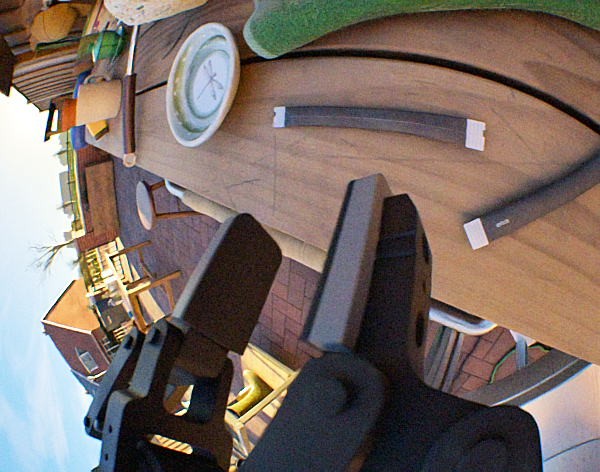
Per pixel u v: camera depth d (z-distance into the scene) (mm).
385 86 101
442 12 69
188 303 57
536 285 81
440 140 92
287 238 239
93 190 3066
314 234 151
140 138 280
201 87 163
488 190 89
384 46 93
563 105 53
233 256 71
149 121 251
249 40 105
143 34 241
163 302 3065
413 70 91
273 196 161
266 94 141
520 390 128
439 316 171
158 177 2074
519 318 89
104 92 281
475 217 96
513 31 52
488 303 99
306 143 136
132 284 2582
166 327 53
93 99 267
